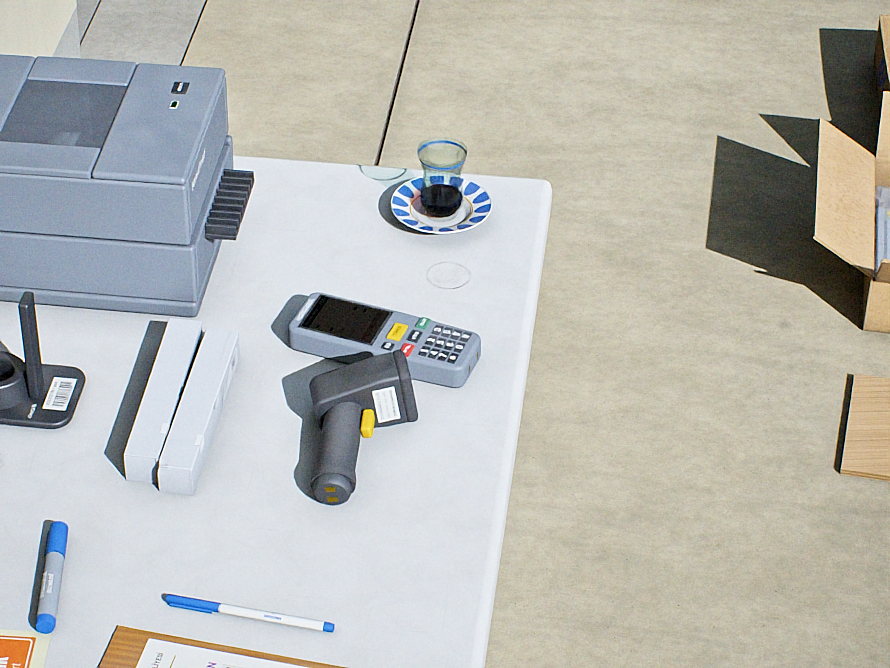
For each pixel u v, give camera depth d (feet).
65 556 7.346
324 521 7.495
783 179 13.283
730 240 12.813
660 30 14.537
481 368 8.109
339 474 7.496
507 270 8.550
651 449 11.451
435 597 7.234
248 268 8.536
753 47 14.402
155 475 7.599
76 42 11.581
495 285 8.478
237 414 7.898
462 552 7.393
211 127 8.278
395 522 7.496
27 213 8.065
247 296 8.406
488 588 7.280
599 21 14.607
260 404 7.941
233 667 6.970
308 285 8.462
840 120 13.777
